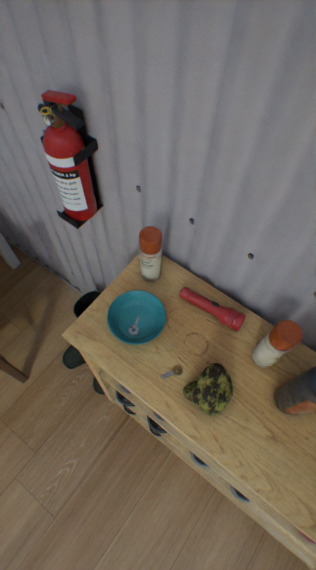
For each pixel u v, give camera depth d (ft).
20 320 5.711
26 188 3.967
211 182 2.006
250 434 2.292
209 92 1.661
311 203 1.702
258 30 1.305
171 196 2.366
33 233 5.154
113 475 4.677
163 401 2.377
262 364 2.450
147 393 2.400
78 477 4.659
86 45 1.907
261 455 2.234
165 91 1.814
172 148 2.061
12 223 5.434
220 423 2.319
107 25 1.695
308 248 1.975
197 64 1.557
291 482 2.168
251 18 1.280
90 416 5.022
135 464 4.743
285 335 2.055
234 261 2.458
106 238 3.692
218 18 1.398
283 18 1.264
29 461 4.738
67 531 4.381
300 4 1.199
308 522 2.072
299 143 1.560
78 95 2.282
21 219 5.097
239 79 1.470
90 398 5.141
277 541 4.379
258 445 2.262
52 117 2.153
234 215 2.136
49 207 3.964
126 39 1.739
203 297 2.661
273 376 2.478
